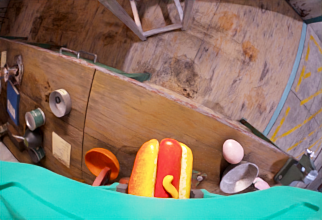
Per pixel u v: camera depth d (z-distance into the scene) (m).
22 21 0.862
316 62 0.885
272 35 0.911
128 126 0.350
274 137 1.301
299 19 0.738
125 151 0.380
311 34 0.761
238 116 1.244
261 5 0.803
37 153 0.382
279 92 1.113
